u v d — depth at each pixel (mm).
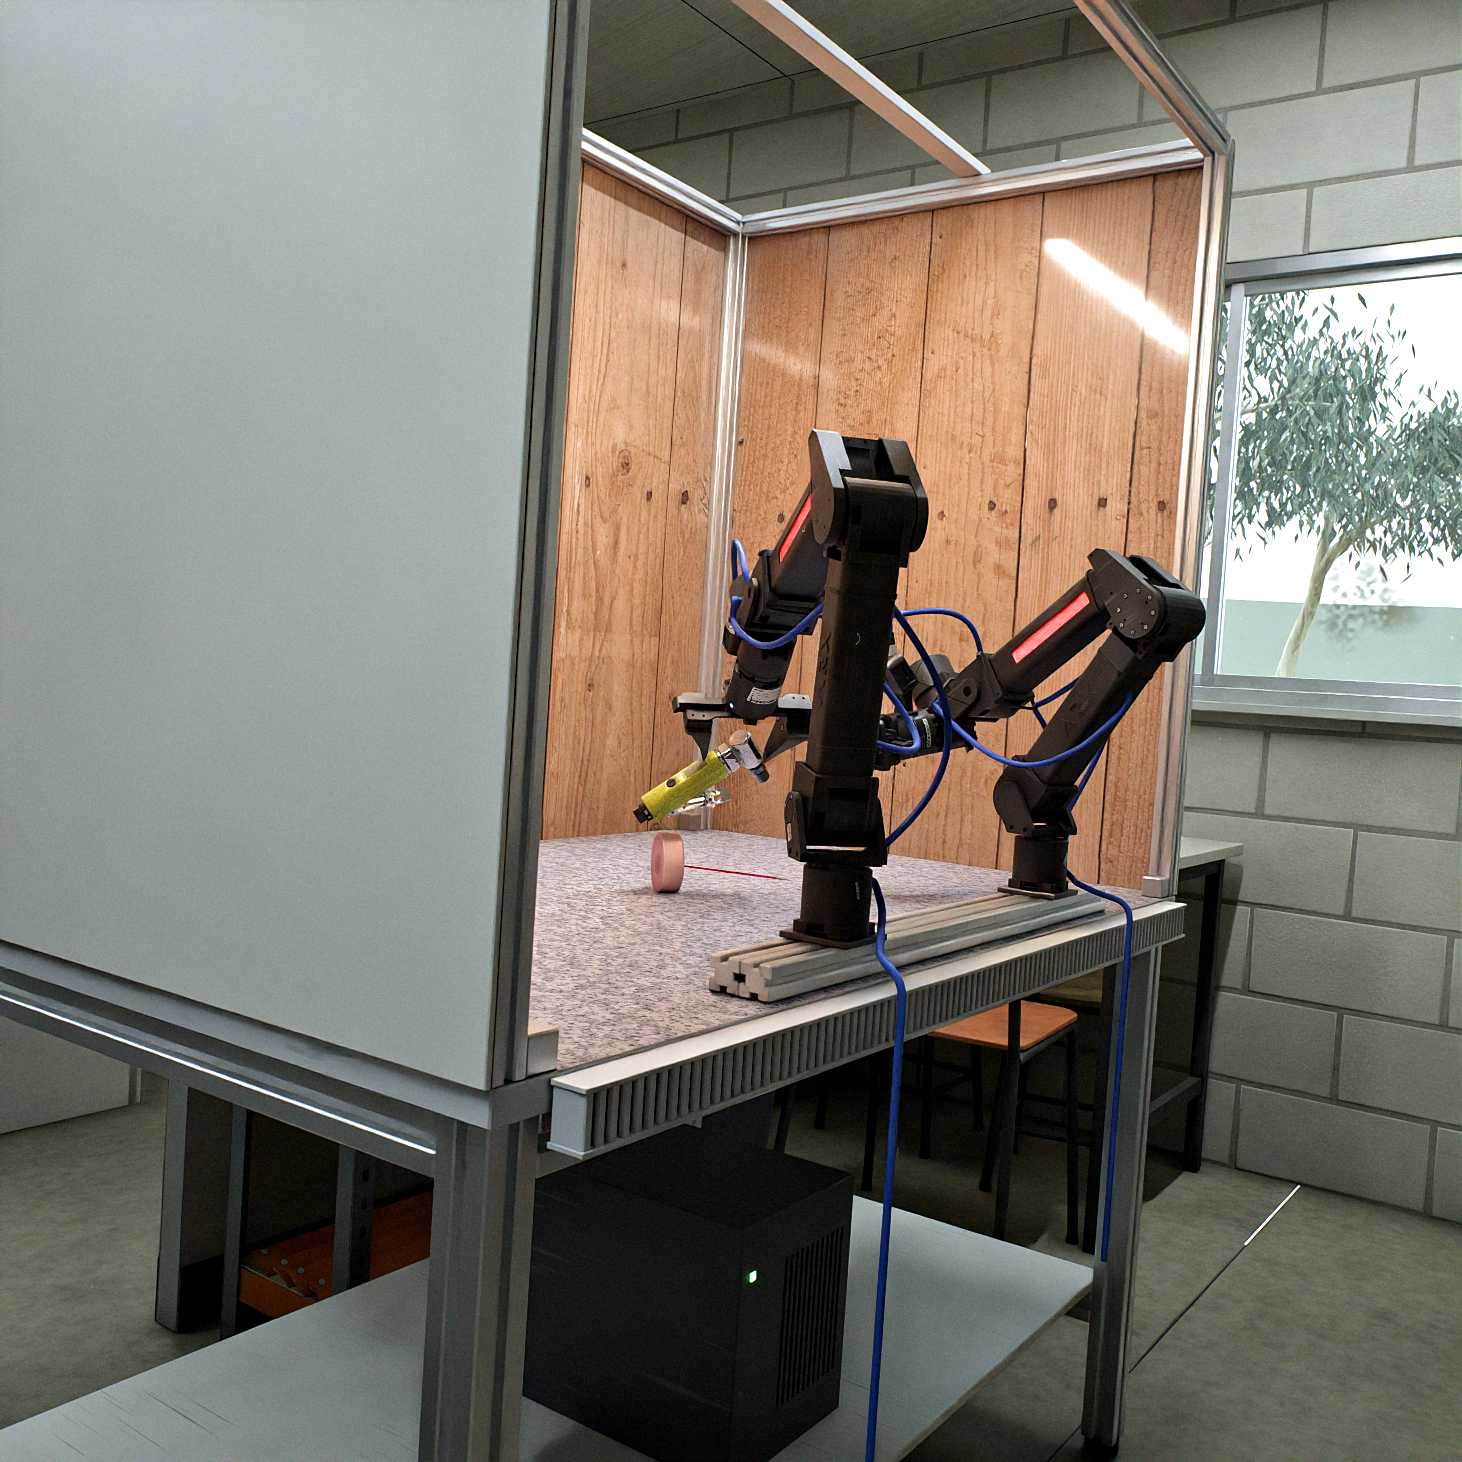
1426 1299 2472
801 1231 1419
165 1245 2072
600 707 2116
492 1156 835
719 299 2285
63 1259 2274
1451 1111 2859
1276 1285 2490
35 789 1100
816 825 1215
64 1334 2029
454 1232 853
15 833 1117
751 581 1403
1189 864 2748
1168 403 1892
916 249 2116
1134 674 1478
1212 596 3180
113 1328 2057
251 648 941
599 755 2123
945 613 1675
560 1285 1464
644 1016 1016
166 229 1001
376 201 870
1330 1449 1941
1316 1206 2909
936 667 1707
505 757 804
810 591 1364
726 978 1104
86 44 1064
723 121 3951
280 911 921
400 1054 852
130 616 1025
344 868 884
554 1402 1468
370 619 871
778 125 3843
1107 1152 1878
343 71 889
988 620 2044
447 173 833
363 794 874
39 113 1103
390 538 861
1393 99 2935
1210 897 3050
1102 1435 1879
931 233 2102
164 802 998
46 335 1095
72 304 1073
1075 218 1970
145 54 1018
